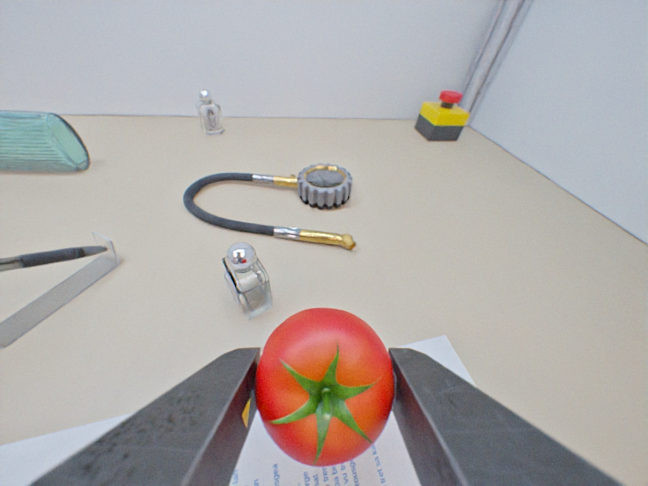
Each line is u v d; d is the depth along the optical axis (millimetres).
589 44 340
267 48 425
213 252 243
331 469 137
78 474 52
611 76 321
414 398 76
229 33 402
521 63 434
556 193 372
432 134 467
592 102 342
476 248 274
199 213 266
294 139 442
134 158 357
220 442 66
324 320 94
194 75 435
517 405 167
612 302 234
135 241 245
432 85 516
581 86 352
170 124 449
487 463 54
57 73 403
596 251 285
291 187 333
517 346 196
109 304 197
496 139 494
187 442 59
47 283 206
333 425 83
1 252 225
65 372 162
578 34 351
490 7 435
